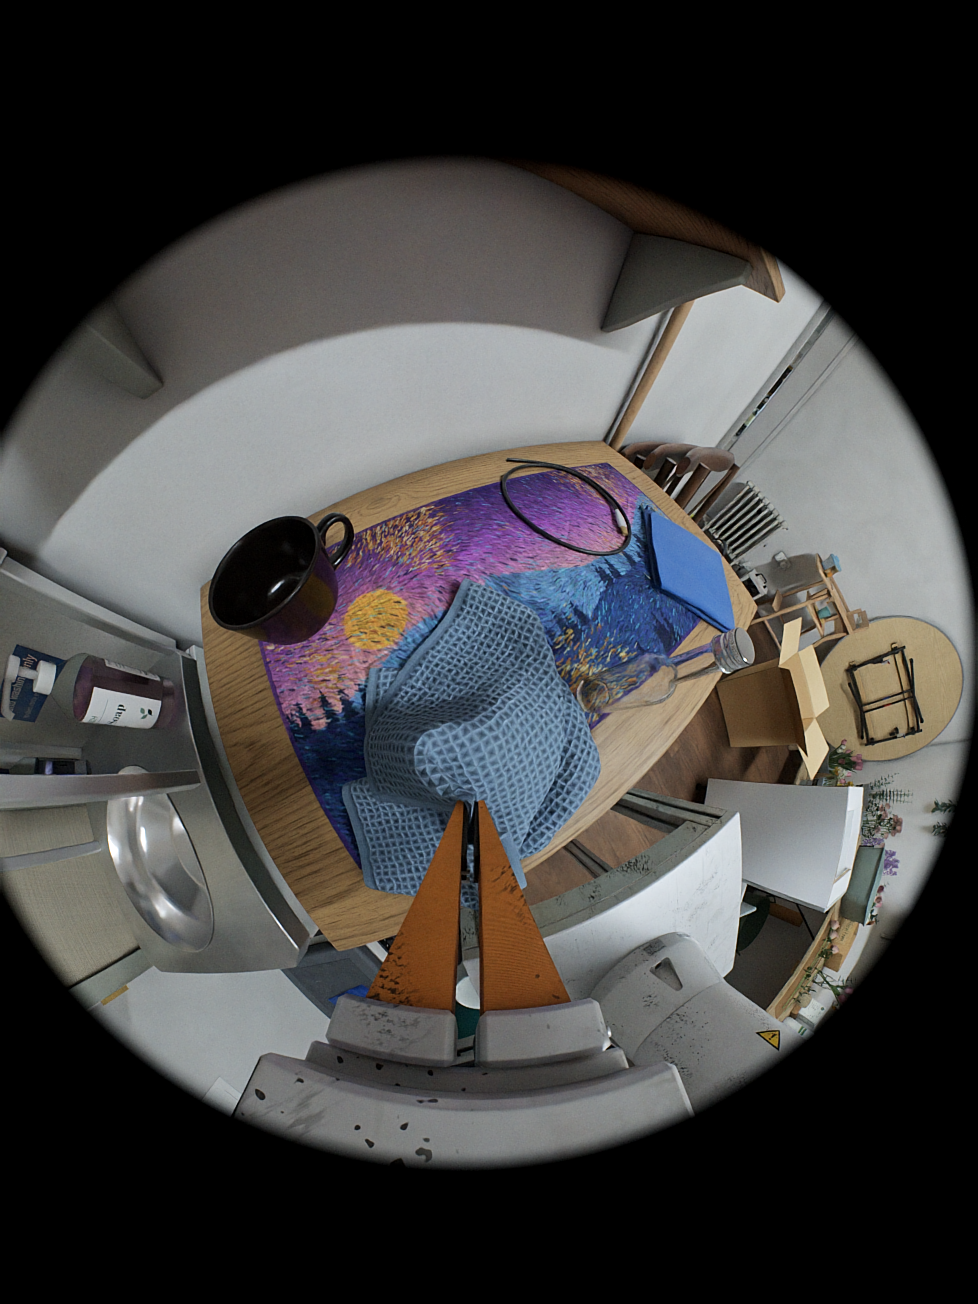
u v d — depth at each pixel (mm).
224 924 125
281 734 184
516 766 144
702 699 211
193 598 230
